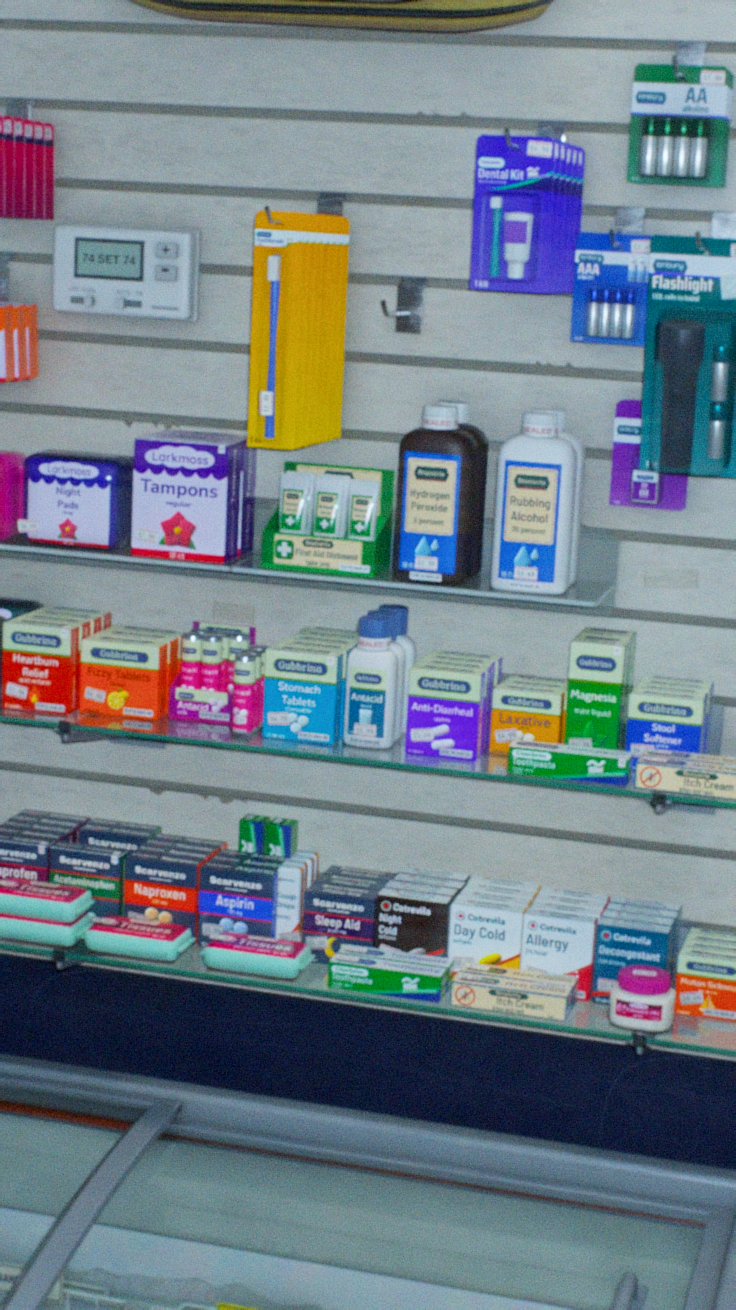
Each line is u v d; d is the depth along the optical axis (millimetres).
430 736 2072
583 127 2108
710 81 2005
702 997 2084
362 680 2080
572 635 2184
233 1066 2387
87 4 2202
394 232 2161
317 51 2149
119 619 2310
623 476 2112
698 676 2158
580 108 2092
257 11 2067
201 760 2313
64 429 2289
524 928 2118
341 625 2246
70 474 2178
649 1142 2276
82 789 2356
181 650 2208
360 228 2169
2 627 2188
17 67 2233
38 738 2359
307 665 2093
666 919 2120
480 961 2135
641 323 2050
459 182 2135
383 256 2168
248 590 2266
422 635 2225
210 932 2205
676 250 1948
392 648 2107
